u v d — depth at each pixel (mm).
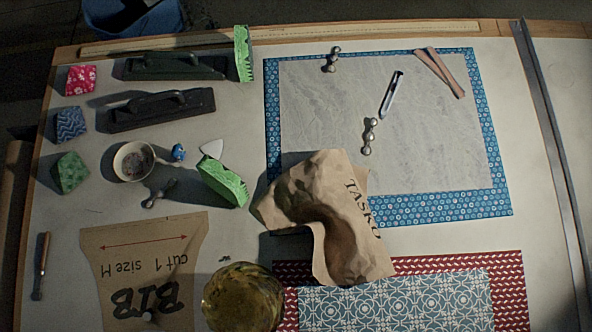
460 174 1034
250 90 1135
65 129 1077
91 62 1187
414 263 964
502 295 930
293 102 1115
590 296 905
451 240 981
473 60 1152
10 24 2437
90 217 1023
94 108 1132
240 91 1135
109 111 1101
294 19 2346
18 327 926
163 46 1189
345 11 2358
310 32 1189
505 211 999
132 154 1076
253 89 1136
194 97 1098
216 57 1149
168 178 1054
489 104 1103
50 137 1105
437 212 1004
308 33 1188
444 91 1116
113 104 1134
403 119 1090
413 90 1119
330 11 2360
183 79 1142
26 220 1023
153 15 1916
